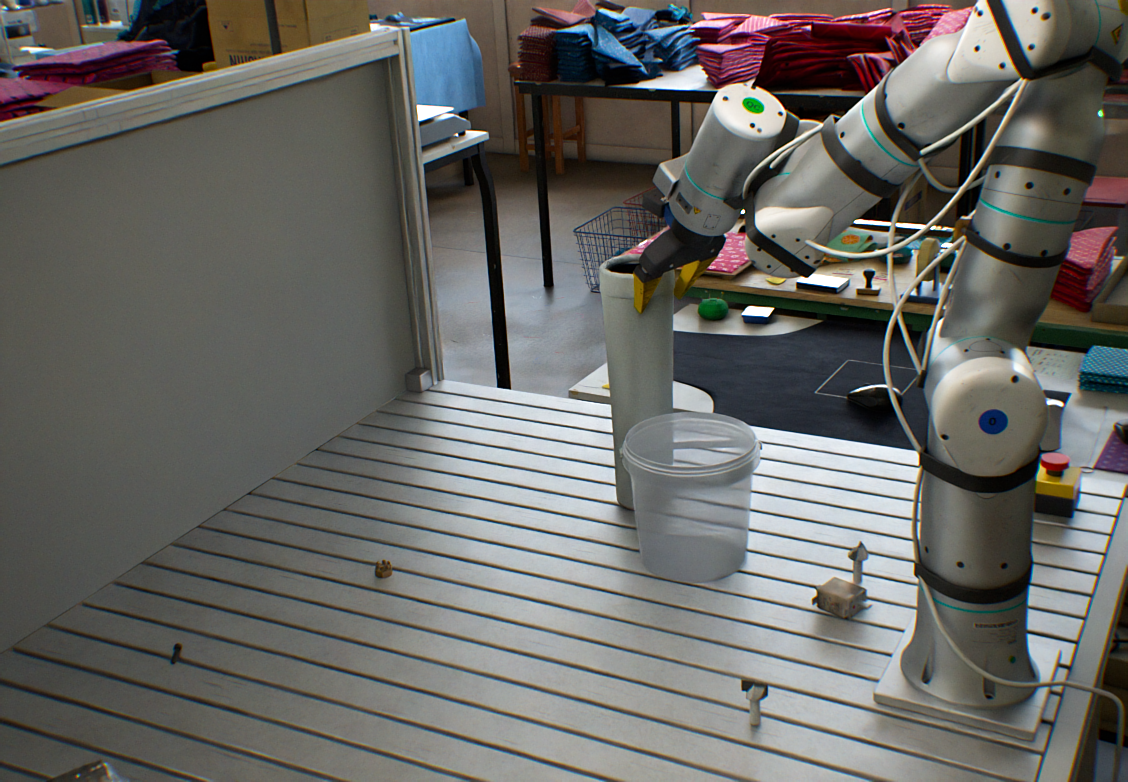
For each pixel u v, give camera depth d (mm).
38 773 1654
